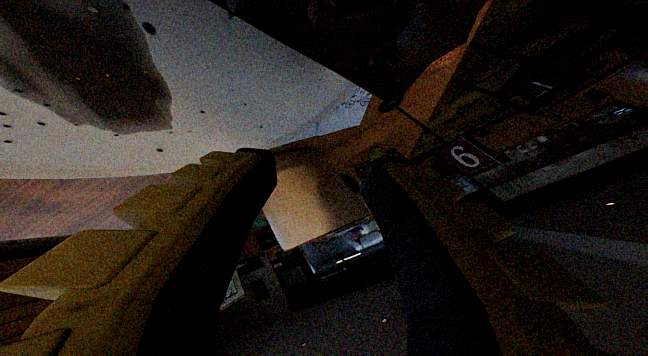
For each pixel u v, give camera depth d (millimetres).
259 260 5476
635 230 1931
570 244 2513
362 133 451
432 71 324
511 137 3746
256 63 102
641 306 1516
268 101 131
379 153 562
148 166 143
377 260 4418
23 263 1318
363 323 2941
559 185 3690
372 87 71
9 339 1099
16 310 1178
